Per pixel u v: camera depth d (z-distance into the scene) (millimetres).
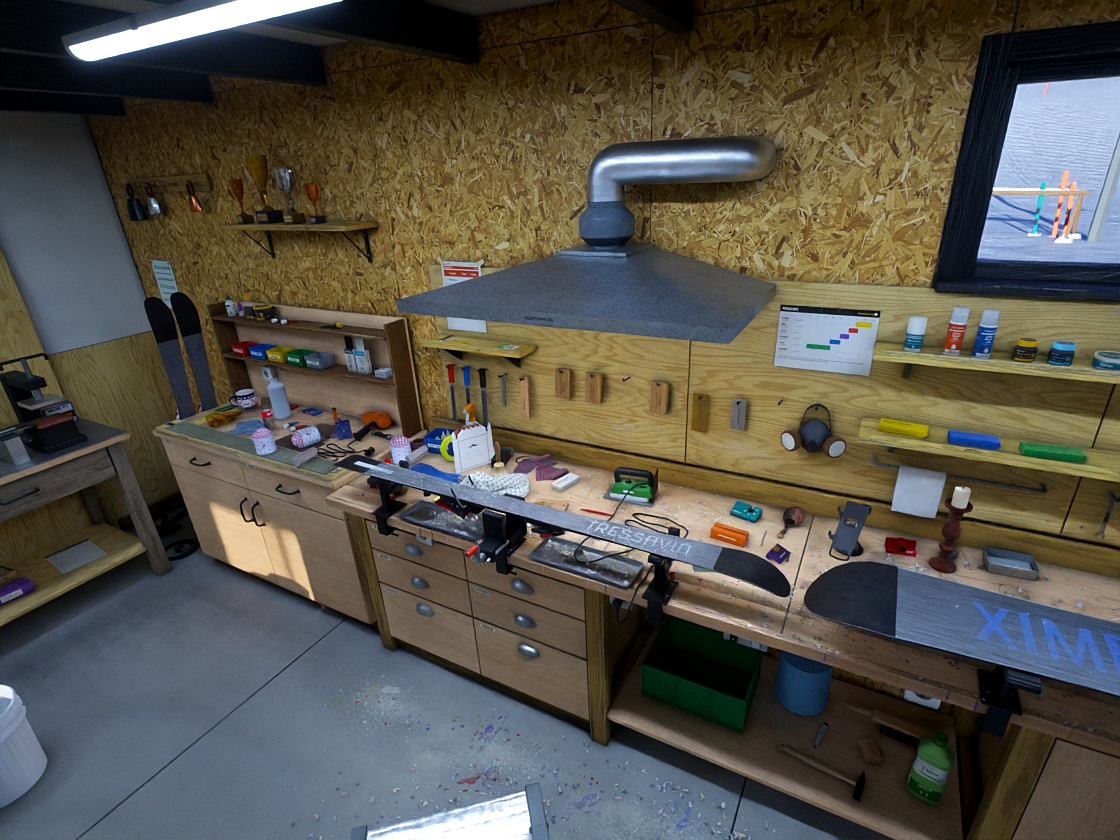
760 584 1536
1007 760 1512
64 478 2902
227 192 3020
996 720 1362
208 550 3395
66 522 3521
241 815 2093
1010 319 1637
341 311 2921
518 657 2336
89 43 1436
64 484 2906
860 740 2050
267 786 2190
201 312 3547
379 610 2701
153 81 2577
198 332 3189
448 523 2145
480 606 2326
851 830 1965
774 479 2163
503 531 1898
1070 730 1301
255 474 2806
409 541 2385
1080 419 1649
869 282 1787
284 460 2657
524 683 2384
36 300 3290
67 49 1484
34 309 3288
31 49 1628
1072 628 1339
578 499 2283
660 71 1838
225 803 2136
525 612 2207
